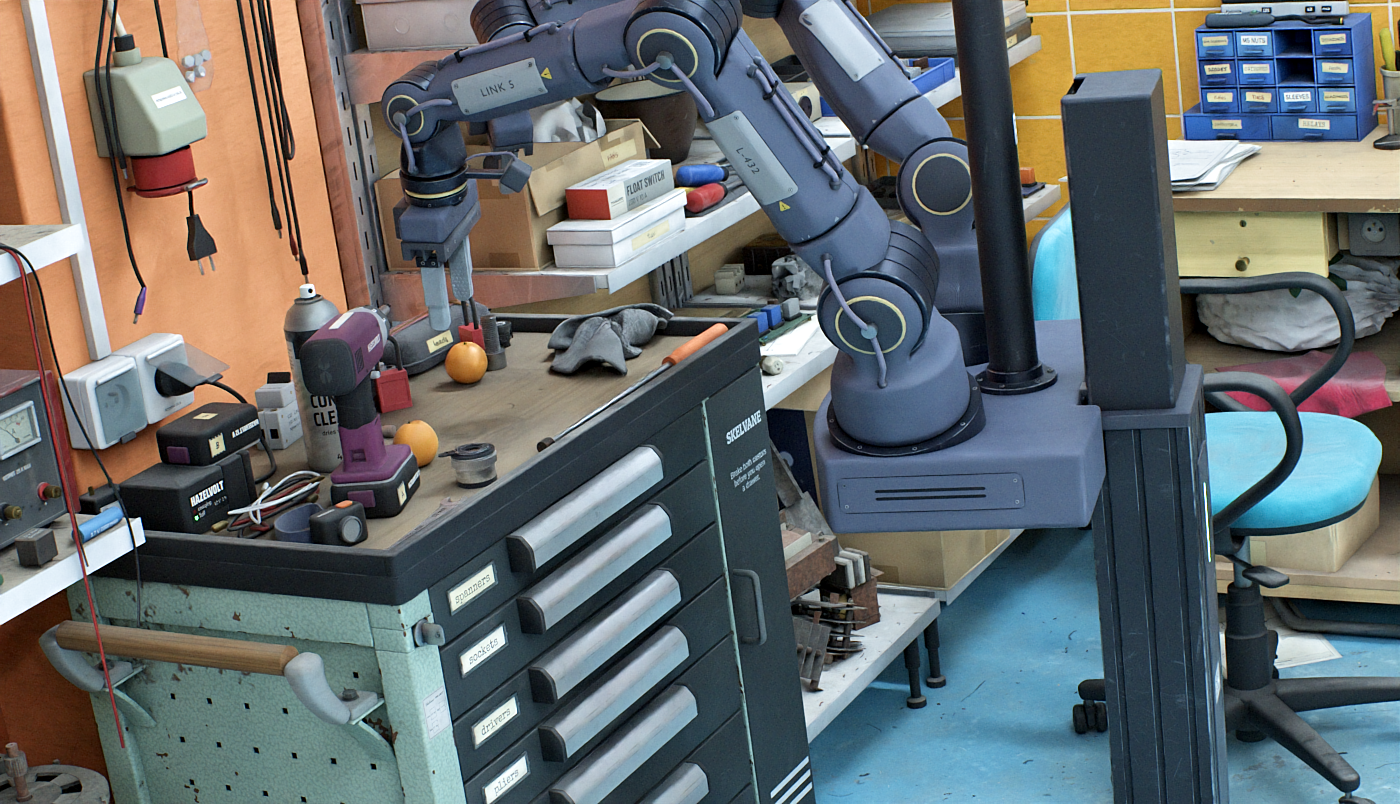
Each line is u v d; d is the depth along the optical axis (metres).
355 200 3.488
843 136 4.046
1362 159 4.207
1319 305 4.278
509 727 2.651
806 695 3.910
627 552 2.799
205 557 2.572
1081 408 2.571
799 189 2.369
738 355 3.054
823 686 3.934
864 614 4.130
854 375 2.484
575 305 4.031
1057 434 2.503
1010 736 4.108
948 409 2.500
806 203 2.376
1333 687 3.845
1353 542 4.294
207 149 2.945
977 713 4.209
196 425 2.675
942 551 4.215
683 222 3.556
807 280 4.227
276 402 2.899
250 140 3.014
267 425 2.893
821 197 2.379
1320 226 4.037
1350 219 4.030
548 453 2.693
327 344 2.523
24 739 2.970
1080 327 2.843
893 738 4.160
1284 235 4.072
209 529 2.659
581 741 2.728
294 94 3.084
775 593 3.167
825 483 2.531
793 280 4.179
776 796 3.190
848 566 4.071
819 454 2.549
